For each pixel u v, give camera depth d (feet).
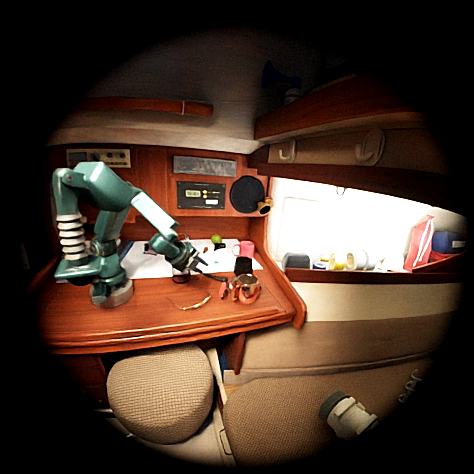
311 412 2.236
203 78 1.987
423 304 3.210
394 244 3.787
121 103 1.743
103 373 1.975
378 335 3.016
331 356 2.899
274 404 2.329
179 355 2.269
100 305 2.068
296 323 2.411
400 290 3.185
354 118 1.143
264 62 2.056
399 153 1.051
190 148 2.909
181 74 1.900
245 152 3.093
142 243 3.918
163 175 2.922
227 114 2.277
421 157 0.931
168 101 1.876
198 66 1.903
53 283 2.334
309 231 3.273
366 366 2.948
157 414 1.635
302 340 2.881
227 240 4.540
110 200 0.877
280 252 3.418
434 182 0.851
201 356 2.343
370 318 3.067
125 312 2.075
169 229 1.552
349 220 3.527
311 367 2.879
